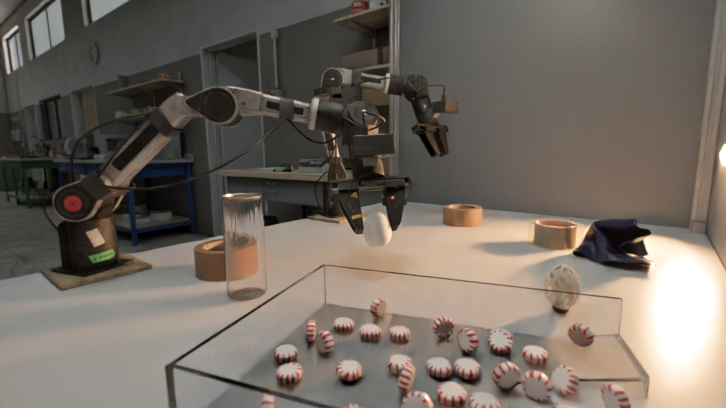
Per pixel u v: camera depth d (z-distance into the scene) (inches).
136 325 17.73
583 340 14.39
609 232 27.54
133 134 23.59
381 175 25.01
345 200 24.09
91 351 15.46
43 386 13.17
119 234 172.80
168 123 24.34
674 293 20.83
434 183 54.92
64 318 18.57
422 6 52.71
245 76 168.88
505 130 47.47
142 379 13.51
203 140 160.26
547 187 45.12
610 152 40.62
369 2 92.40
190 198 168.21
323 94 41.37
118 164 24.24
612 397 11.28
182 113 24.46
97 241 24.61
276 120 130.00
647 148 38.54
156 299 20.84
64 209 23.34
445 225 40.04
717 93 33.91
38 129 315.00
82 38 229.64
